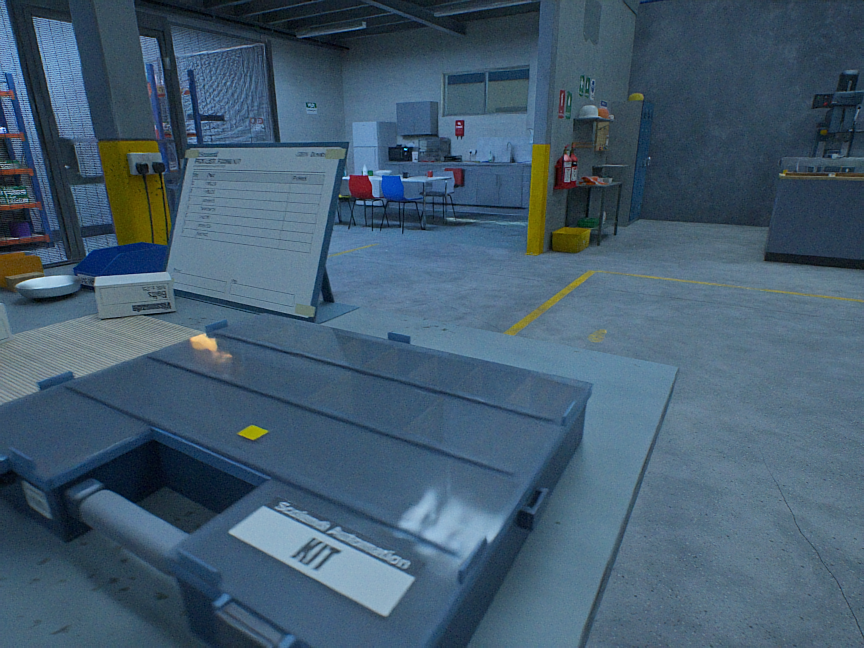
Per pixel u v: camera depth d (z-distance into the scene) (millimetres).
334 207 868
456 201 9747
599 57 6572
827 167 6436
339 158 873
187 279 1044
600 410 586
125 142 1824
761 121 7418
